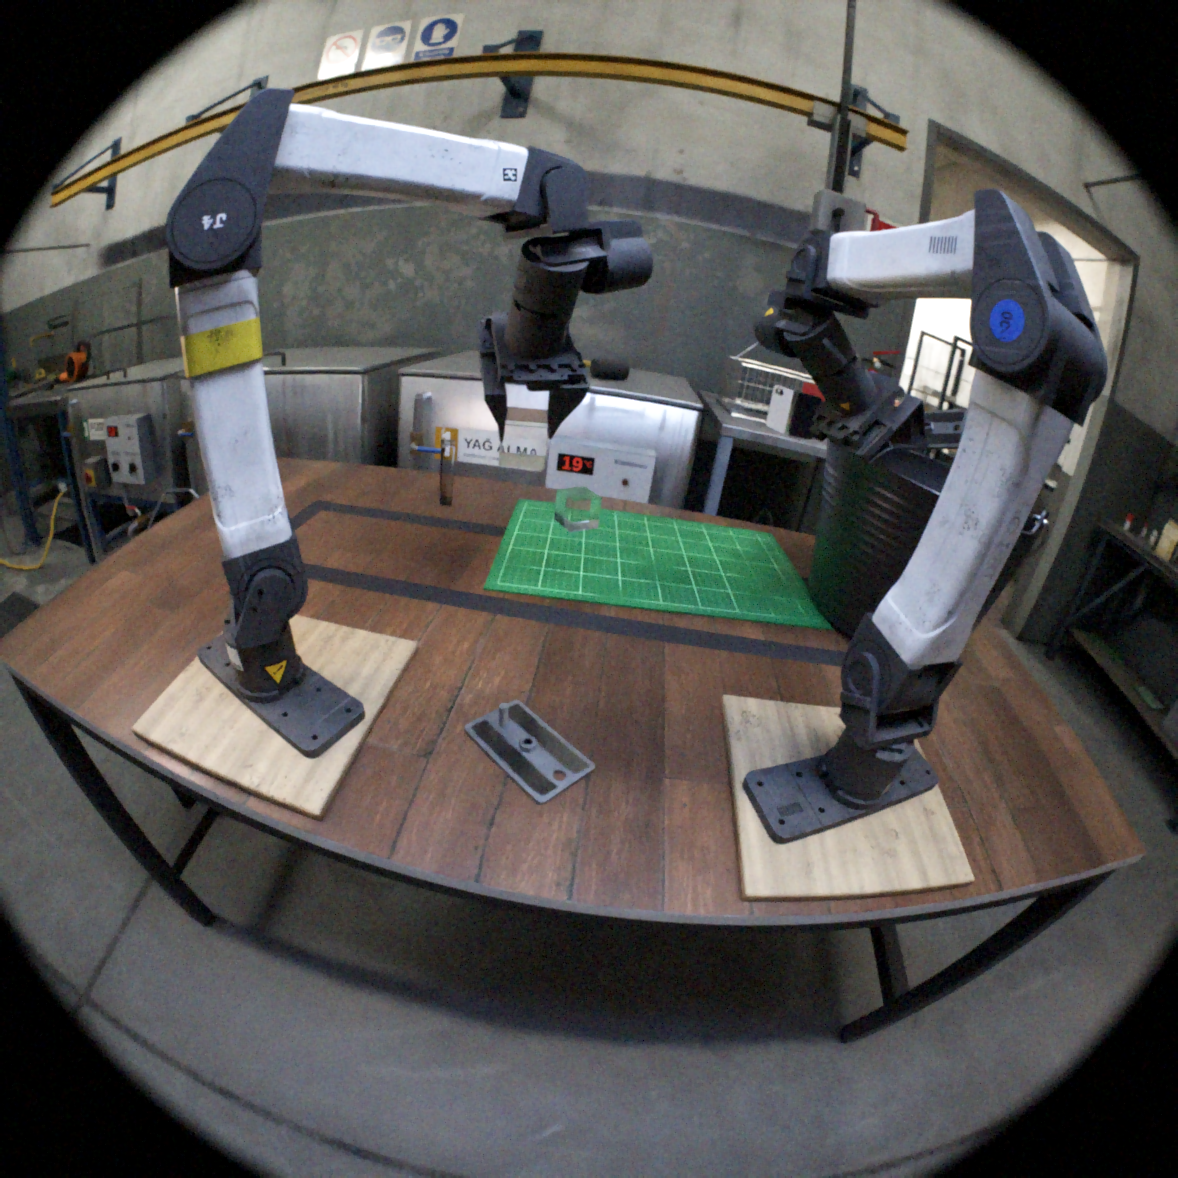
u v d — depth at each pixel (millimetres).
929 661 307
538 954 855
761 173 1429
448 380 1225
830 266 359
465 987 762
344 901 865
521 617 574
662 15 1083
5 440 1377
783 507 2094
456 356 1531
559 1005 759
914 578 310
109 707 325
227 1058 467
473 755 395
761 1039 700
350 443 1325
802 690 522
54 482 2043
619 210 1569
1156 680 1610
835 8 940
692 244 1613
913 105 1128
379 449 1429
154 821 848
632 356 1854
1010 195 2645
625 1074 636
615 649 547
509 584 625
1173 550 1334
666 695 493
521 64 998
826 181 1095
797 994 789
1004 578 493
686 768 413
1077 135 937
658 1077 632
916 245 267
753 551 815
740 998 789
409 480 896
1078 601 1966
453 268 1716
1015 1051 537
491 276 1729
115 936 560
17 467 1438
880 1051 635
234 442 278
